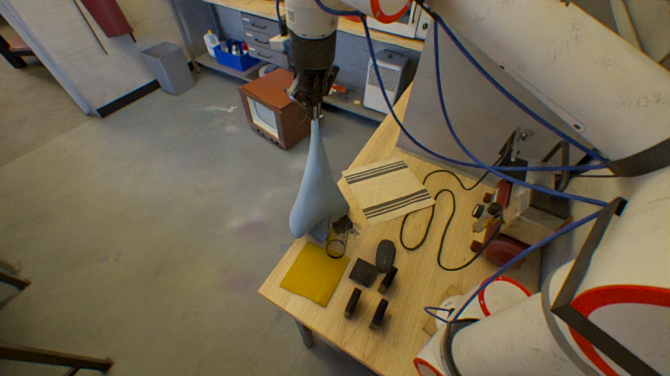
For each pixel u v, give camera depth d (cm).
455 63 80.0
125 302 155.6
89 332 145.5
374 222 89.3
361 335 68.2
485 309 51.6
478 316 51.5
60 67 222.3
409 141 108.2
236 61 284.3
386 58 218.2
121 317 150.5
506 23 27.1
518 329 29.1
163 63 261.2
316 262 80.0
